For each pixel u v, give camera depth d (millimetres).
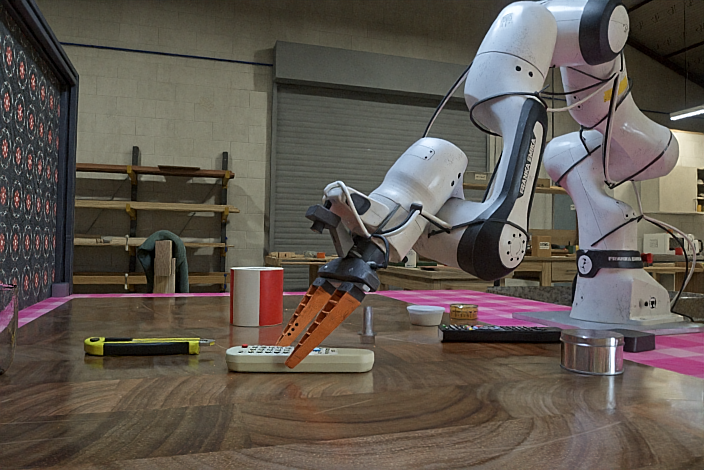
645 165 993
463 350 778
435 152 698
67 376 584
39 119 1227
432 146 704
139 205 5852
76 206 5735
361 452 389
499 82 738
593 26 768
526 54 743
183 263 1902
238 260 6643
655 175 1006
